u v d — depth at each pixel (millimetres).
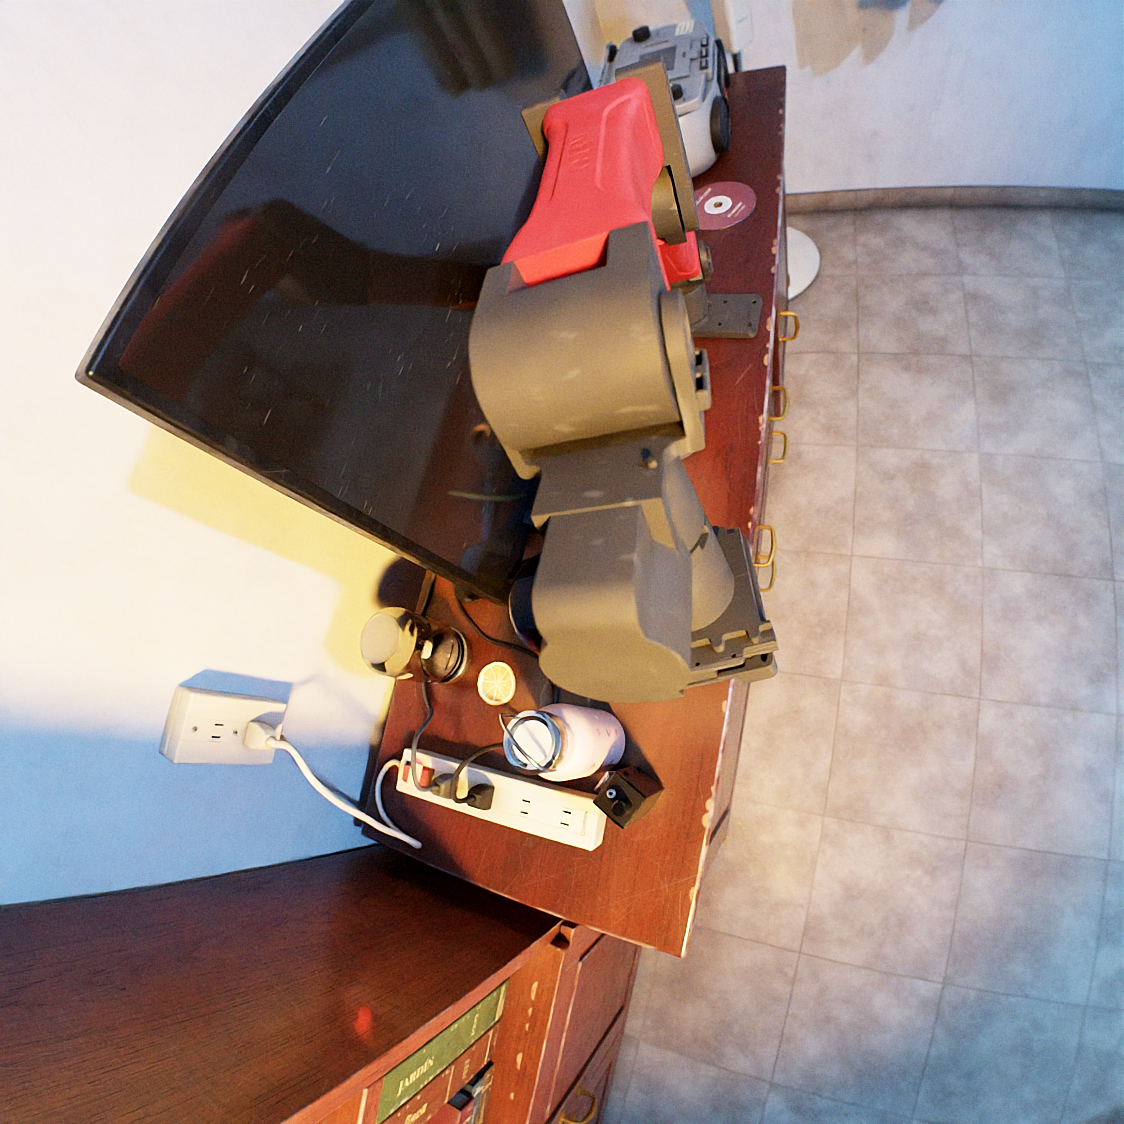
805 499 1257
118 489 381
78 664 360
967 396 1181
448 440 443
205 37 355
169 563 430
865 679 1091
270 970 353
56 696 344
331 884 542
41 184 280
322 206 289
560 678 198
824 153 1319
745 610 271
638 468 188
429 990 389
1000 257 1246
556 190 203
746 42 895
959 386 1195
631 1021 1032
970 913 879
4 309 280
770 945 993
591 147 214
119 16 286
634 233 167
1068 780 884
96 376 195
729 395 627
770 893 1027
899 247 1367
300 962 377
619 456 196
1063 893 825
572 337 159
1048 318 1153
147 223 361
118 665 392
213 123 388
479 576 511
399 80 321
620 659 179
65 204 299
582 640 171
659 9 1040
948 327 1247
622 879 504
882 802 1006
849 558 1179
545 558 176
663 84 248
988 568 1060
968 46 927
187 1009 277
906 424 1218
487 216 449
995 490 1098
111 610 384
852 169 1342
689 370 167
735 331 639
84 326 334
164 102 343
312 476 318
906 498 1169
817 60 1075
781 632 1186
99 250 331
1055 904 825
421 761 586
